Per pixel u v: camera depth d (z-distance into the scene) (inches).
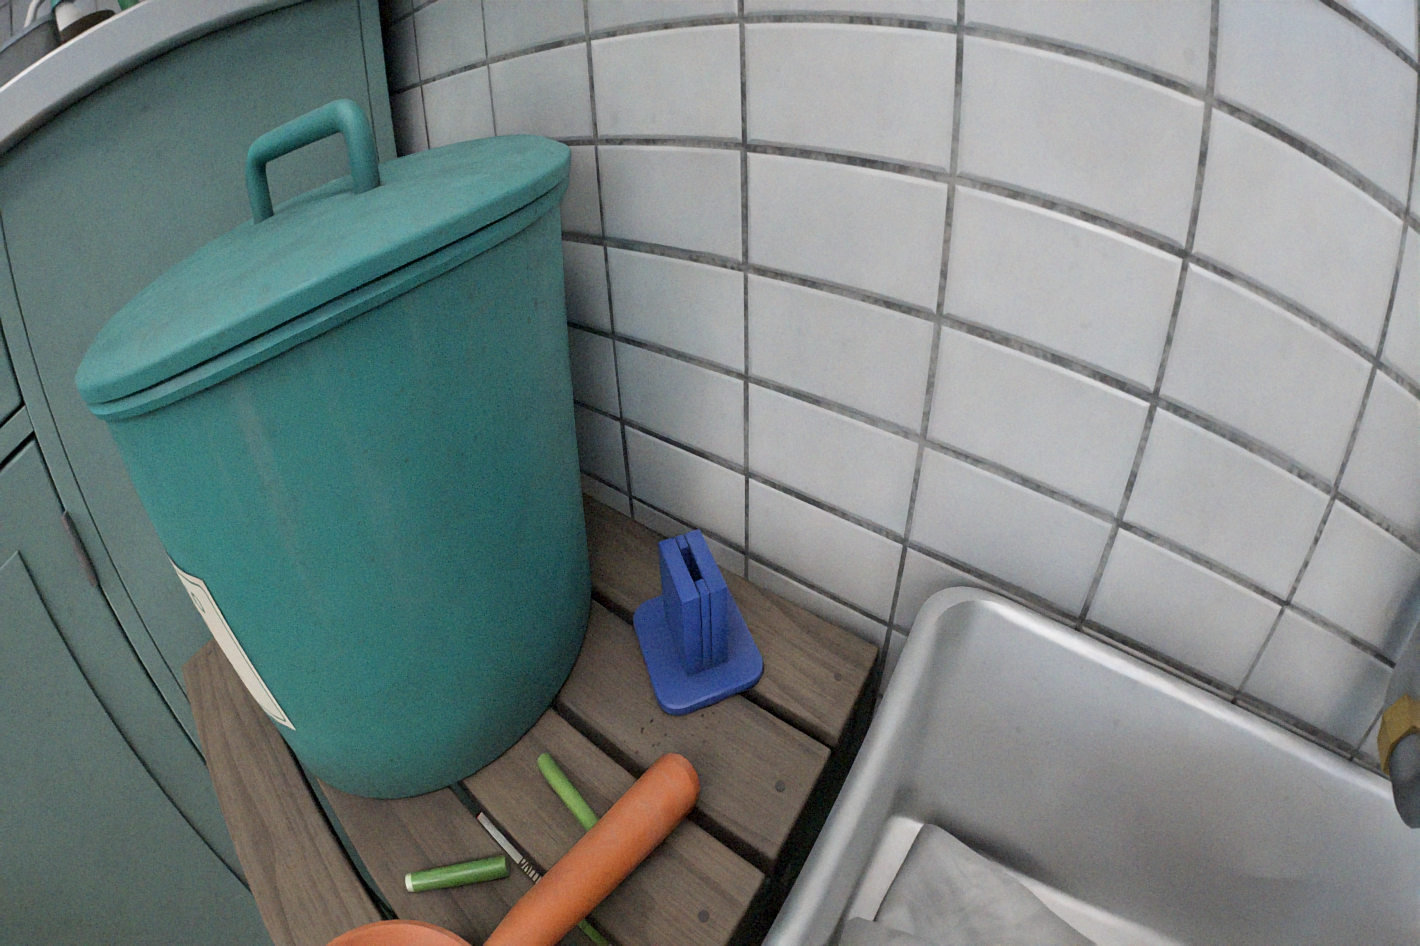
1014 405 8.72
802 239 9.93
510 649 9.70
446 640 8.48
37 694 7.65
